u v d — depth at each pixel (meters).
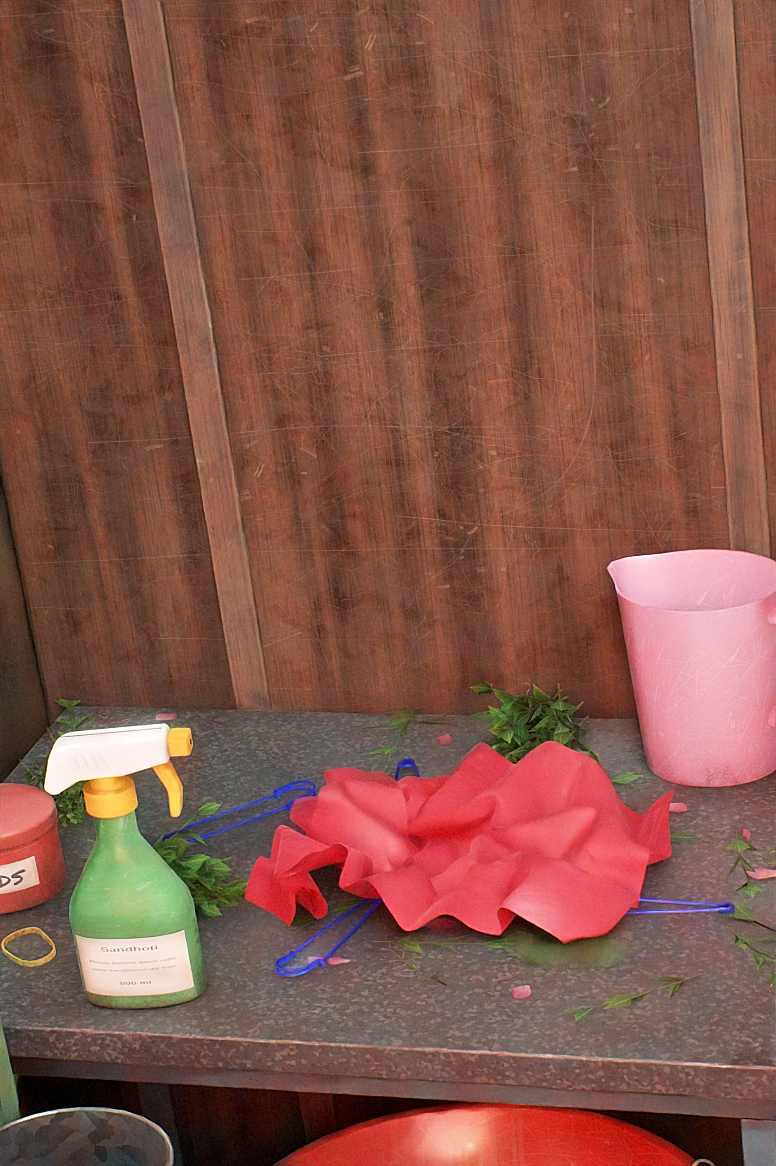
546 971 2.015
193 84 2.219
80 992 2.049
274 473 2.357
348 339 2.286
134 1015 2.013
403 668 2.412
